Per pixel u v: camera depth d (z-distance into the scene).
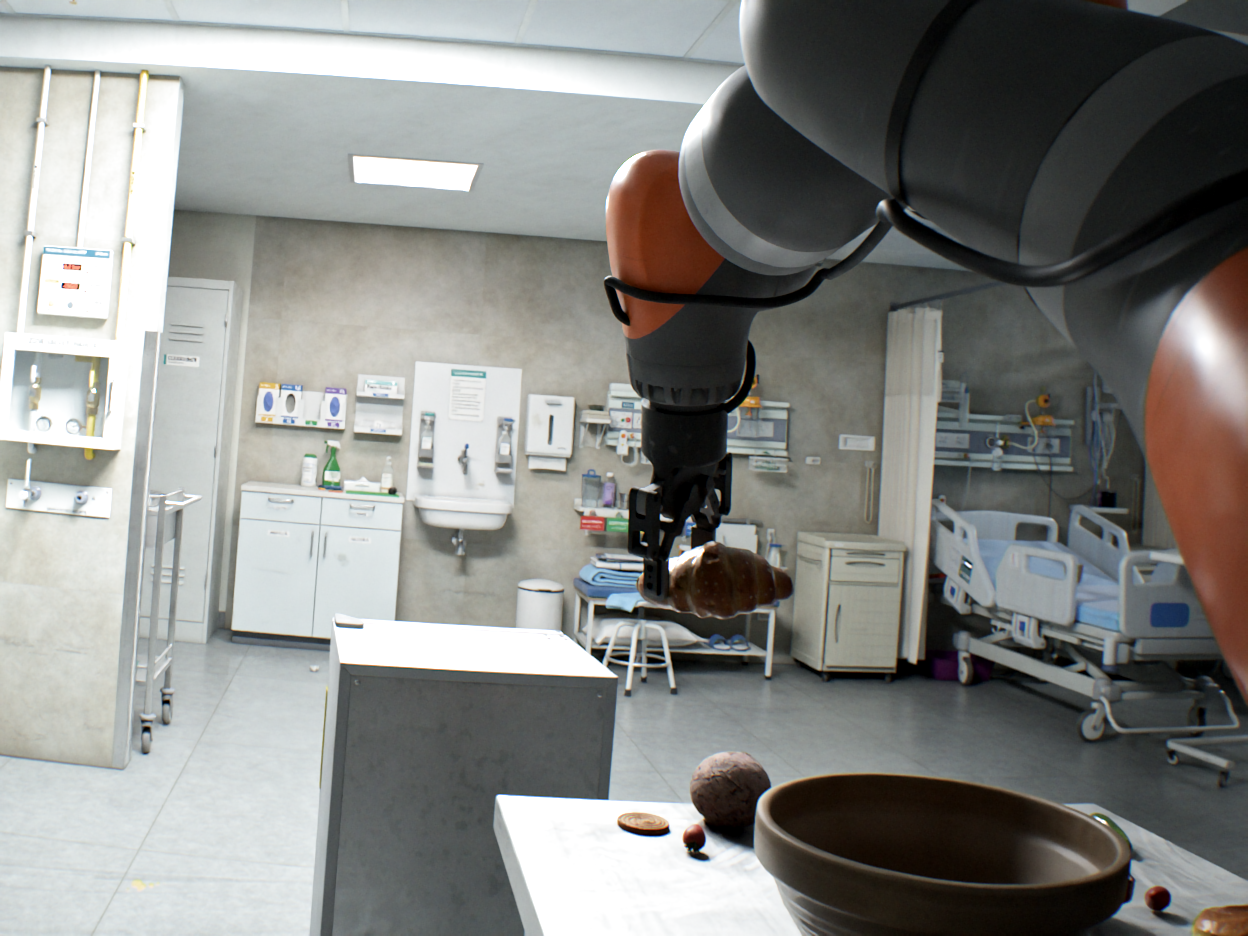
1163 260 0.350
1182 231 0.345
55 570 4.002
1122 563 4.578
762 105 0.709
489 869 1.890
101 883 2.922
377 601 6.321
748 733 4.984
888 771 4.385
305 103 4.429
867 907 0.711
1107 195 0.386
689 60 4.002
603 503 6.737
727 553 0.983
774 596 0.963
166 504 4.218
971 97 0.452
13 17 4.082
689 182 0.783
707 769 1.188
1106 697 4.765
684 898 0.978
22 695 3.959
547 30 3.851
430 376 6.898
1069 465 6.744
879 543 6.233
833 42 0.511
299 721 4.800
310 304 6.966
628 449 6.830
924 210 0.503
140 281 4.102
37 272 4.115
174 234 7.030
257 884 3.019
